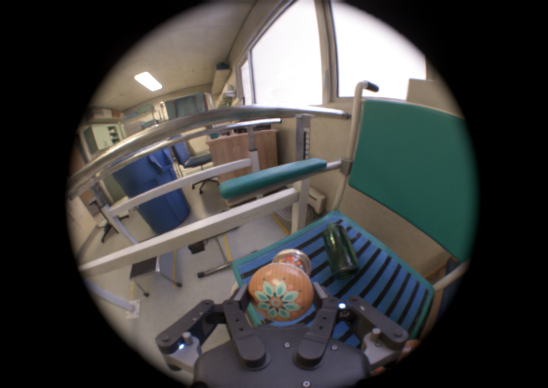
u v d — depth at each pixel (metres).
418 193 0.163
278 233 1.006
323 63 0.529
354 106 0.252
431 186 0.133
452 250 0.086
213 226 0.391
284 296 0.090
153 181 0.794
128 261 0.254
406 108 0.131
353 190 0.743
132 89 1.265
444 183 0.105
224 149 0.989
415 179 0.164
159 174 0.824
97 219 1.189
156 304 0.455
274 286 0.096
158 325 0.343
